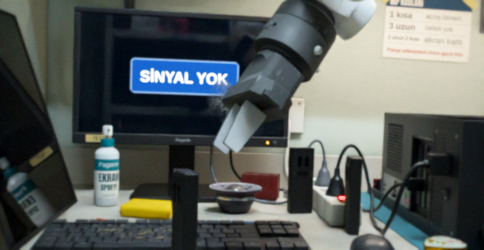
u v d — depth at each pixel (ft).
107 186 3.324
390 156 3.542
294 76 2.209
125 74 3.683
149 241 2.372
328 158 4.236
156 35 3.697
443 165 2.610
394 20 4.283
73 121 3.648
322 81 4.276
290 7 2.303
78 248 2.276
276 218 3.191
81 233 2.434
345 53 4.277
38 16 3.857
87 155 4.111
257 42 2.339
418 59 4.313
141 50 3.689
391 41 4.291
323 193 3.315
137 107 3.707
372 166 4.263
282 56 2.262
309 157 3.331
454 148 2.592
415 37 4.302
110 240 2.359
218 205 3.313
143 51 3.691
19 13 3.471
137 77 3.695
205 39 3.743
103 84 3.667
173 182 2.153
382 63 4.301
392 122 3.516
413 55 4.309
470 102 4.366
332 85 4.284
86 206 3.339
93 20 3.635
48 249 2.262
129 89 3.693
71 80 4.147
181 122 3.753
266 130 3.837
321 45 2.288
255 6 4.209
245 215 3.243
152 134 3.728
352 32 2.441
